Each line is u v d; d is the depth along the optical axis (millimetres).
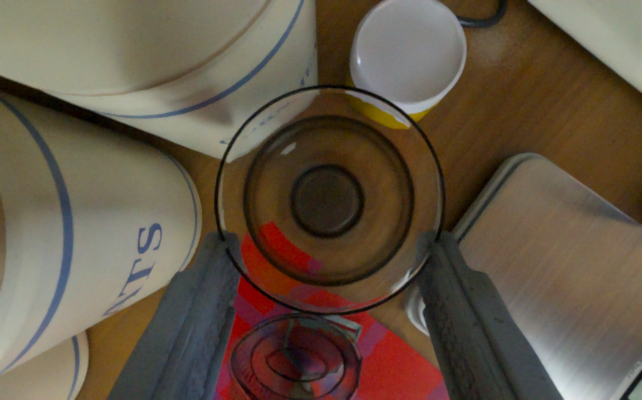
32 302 112
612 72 255
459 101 259
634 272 229
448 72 179
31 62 92
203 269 107
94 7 86
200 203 260
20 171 110
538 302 231
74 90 94
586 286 230
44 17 87
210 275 105
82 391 267
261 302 262
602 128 255
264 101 152
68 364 242
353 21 262
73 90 94
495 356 80
